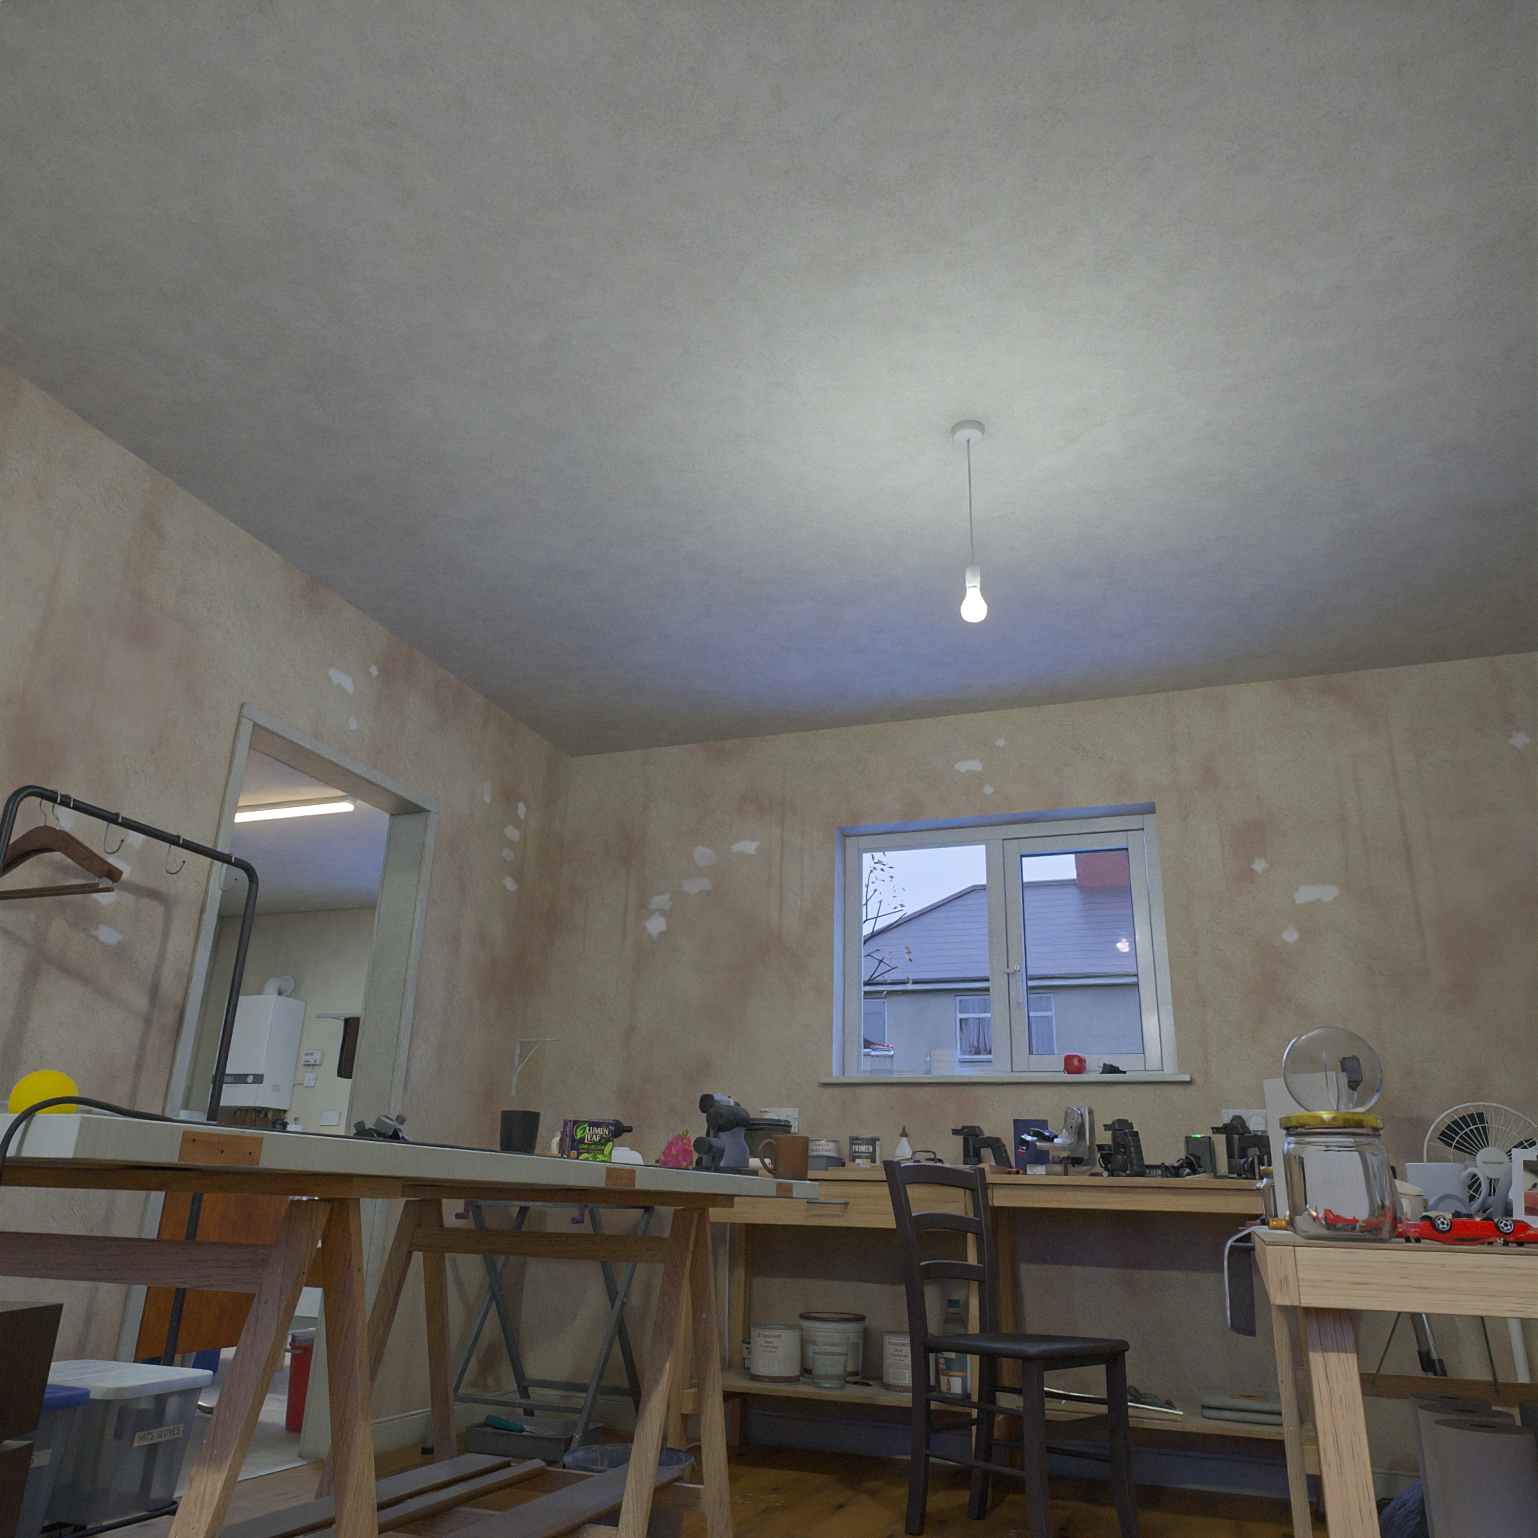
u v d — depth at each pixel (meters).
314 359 2.816
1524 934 3.780
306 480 3.296
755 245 2.440
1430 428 2.932
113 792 3.044
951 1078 4.219
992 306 2.584
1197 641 4.048
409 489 3.322
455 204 2.363
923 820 4.614
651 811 5.052
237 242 2.476
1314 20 1.948
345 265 2.528
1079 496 3.255
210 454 3.193
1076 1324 3.859
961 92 2.093
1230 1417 3.262
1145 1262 3.848
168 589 3.270
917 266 2.481
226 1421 1.225
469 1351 3.962
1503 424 2.909
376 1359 2.301
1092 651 4.144
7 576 2.824
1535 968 3.739
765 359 2.768
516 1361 4.165
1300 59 2.014
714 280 2.536
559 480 3.258
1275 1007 3.962
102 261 2.538
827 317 2.631
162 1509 2.485
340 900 8.011
